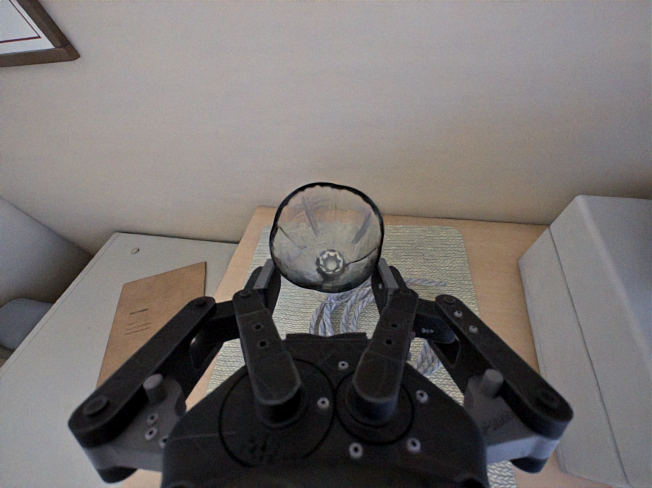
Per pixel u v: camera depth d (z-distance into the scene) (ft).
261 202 1.784
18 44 1.136
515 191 1.314
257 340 0.279
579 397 0.802
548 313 1.007
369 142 1.249
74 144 1.667
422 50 0.912
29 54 1.154
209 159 1.546
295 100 1.149
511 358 0.279
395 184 1.429
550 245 1.049
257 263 1.503
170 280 2.103
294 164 1.451
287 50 0.994
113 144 1.598
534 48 0.847
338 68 1.011
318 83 1.071
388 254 1.435
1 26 1.084
